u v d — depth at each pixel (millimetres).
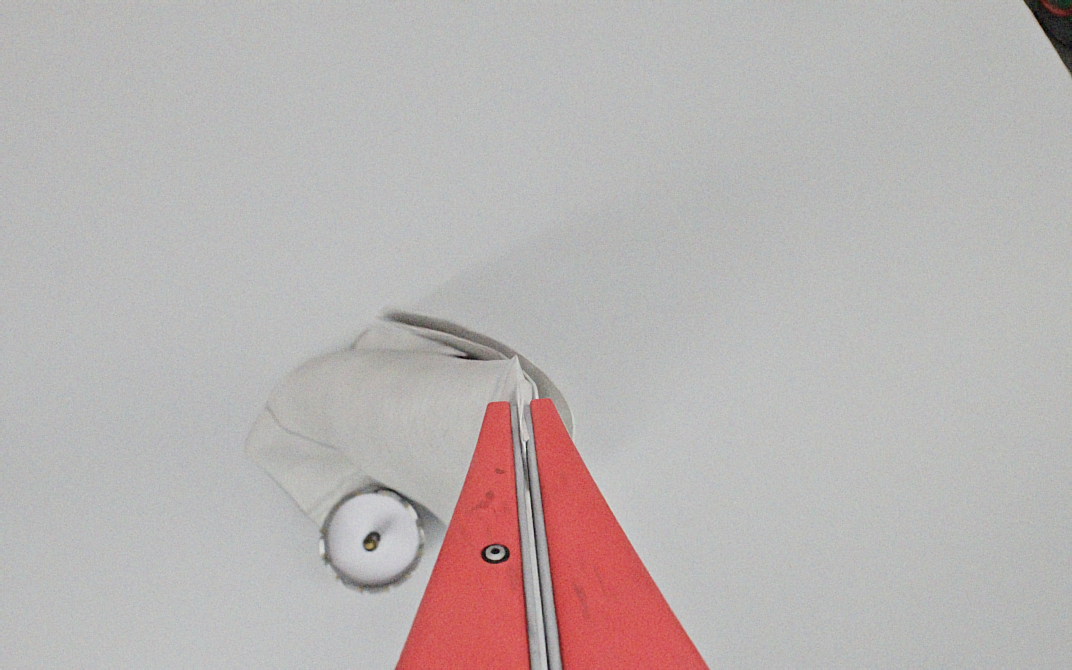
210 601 584
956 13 711
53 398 579
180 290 599
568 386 634
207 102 612
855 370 667
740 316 657
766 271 663
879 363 671
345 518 555
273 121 618
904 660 654
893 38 698
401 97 633
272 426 553
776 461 652
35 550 568
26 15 597
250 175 613
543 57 652
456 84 640
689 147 663
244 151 613
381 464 306
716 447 646
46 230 587
